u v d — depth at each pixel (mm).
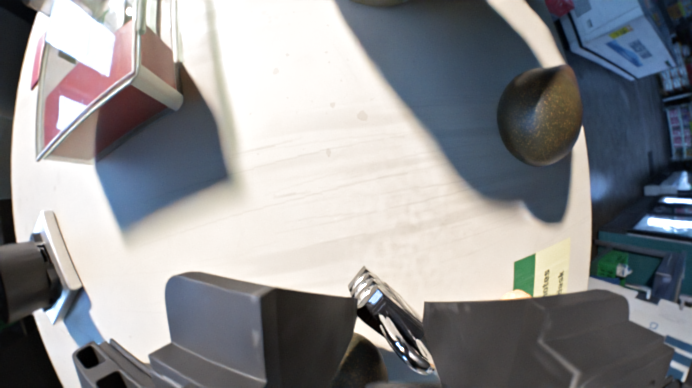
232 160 137
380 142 149
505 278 168
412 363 74
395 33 147
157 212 130
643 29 575
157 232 130
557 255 177
